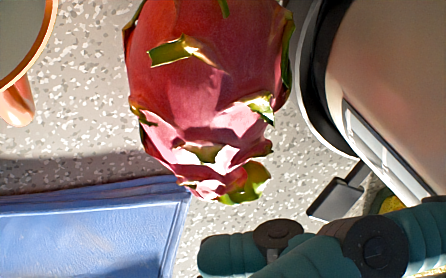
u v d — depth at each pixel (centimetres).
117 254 45.5
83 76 37.6
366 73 35.2
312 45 39.5
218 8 31.3
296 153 46.3
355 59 35.8
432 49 32.1
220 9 31.3
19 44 25.5
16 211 40.5
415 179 33.4
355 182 43.5
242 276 20.8
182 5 31.4
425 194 33.1
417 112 32.5
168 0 31.7
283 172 47.0
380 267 16.4
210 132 33.0
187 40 30.6
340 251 16.3
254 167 36.7
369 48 34.9
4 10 27.4
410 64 32.9
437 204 17.5
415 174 33.3
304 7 37.4
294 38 38.4
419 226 17.1
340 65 36.9
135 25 35.7
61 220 42.0
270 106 32.9
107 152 41.1
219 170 35.0
